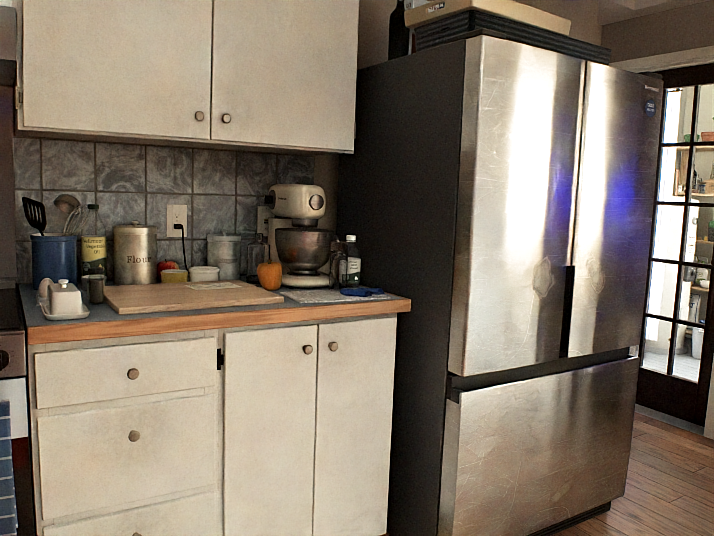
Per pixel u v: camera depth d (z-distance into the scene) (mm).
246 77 1825
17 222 1815
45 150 1831
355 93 2057
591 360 2133
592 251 1982
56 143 1846
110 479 1454
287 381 1686
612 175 1988
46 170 1840
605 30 3597
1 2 1459
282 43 1872
